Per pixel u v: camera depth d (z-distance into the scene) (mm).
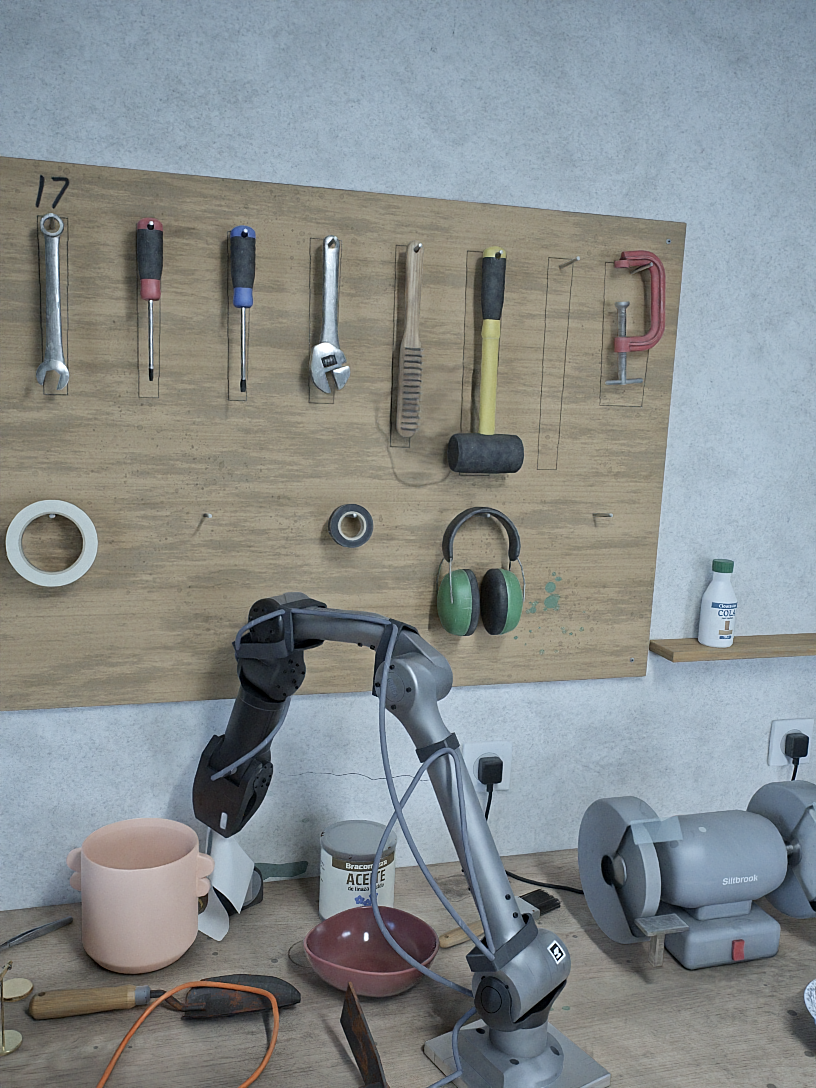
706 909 1381
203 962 1331
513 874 1589
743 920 1390
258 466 1411
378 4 1361
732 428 1644
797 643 1689
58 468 1334
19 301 1283
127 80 1289
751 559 1703
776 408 1662
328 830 1461
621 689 1675
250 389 1388
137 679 1416
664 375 1571
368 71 1374
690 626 1692
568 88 1460
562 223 1476
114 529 1369
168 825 1395
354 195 1381
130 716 1441
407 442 1468
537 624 1586
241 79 1328
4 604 1345
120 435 1349
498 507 1529
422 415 1467
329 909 1423
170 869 1276
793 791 1430
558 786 1673
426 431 1474
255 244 1355
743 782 1784
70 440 1332
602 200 1506
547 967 1117
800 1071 1172
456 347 1464
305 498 1439
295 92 1351
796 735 1766
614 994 1302
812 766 1823
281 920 1439
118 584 1384
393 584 1502
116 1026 1197
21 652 1363
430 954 1300
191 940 1330
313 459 1432
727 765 1767
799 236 1615
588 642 1619
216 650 1442
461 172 1436
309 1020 1224
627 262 1473
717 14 1506
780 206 1595
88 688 1399
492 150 1444
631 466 1583
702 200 1554
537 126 1456
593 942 1419
